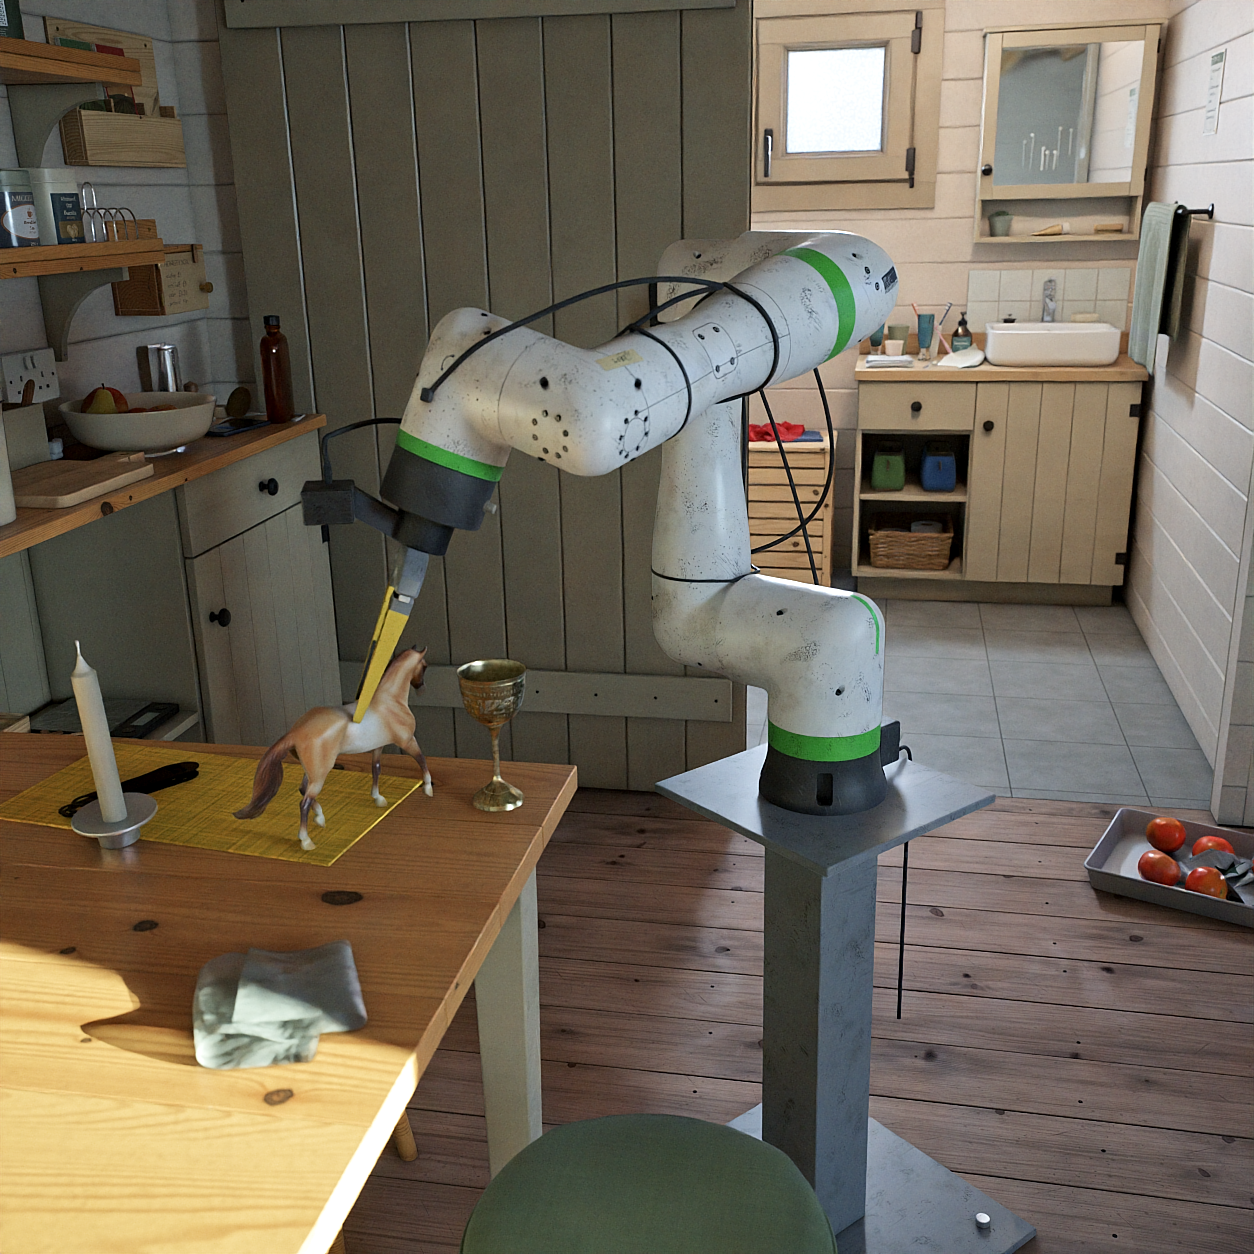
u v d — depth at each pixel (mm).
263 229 2915
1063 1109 2064
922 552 4522
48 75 2191
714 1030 2268
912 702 3678
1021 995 2351
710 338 1260
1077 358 4238
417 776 1449
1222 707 2949
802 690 1559
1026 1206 1873
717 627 1618
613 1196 1205
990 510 4375
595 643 3058
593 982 2412
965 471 4538
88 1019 1036
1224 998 2336
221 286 3025
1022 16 4314
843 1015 1709
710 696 3024
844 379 4756
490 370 1186
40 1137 909
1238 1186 1907
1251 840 2797
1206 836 2760
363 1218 1875
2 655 2389
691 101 2669
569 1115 2069
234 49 2813
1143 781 3170
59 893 1224
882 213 4568
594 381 1148
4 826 1357
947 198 4515
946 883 2728
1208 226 3527
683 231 2747
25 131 2382
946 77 4407
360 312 2929
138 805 1327
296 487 2797
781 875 1679
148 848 1303
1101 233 4375
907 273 4609
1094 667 3913
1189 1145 1987
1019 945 2502
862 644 1541
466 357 1195
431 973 1084
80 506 2062
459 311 1237
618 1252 1143
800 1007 1703
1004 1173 1935
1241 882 2651
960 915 2607
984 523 4391
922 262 4593
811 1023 1692
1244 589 2808
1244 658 2839
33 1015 1043
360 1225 1863
